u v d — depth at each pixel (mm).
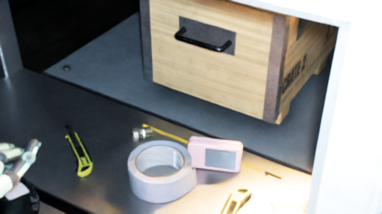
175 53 1061
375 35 415
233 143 947
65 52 2845
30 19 3137
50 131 1064
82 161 975
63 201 922
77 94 1167
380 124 451
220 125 1082
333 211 527
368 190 492
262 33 933
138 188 905
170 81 1107
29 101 1144
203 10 973
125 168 978
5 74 1216
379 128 454
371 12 407
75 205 909
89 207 902
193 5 979
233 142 949
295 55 1010
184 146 1029
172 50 1061
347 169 492
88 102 1143
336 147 486
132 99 1153
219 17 963
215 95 1062
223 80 1032
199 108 1129
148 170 974
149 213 891
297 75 1064
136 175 898
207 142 948
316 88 1192
